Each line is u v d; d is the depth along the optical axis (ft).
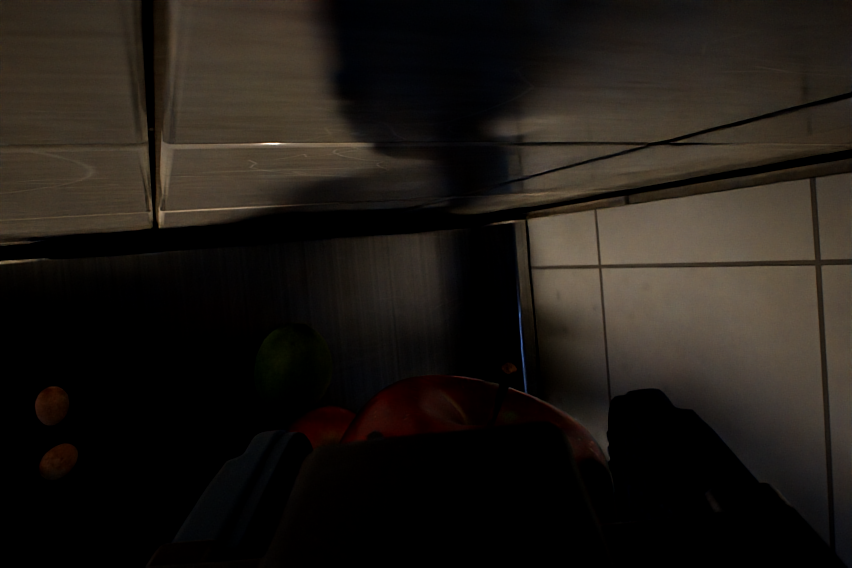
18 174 0.493
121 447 1.374
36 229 0.997
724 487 0.307
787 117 0.541
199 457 1.445
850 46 0.328
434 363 1.709
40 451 1.306
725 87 0.405
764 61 0.347
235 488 0.376
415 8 0.231
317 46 0.263
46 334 1.312
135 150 0.444
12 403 1.285
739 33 0.292
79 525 1.337
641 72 0.351
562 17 0.253
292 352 1.368
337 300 1.591
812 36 0.305
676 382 1.164
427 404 0.502
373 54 0.281
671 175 1.030
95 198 0.683
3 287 1.278
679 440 0.359
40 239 1.214
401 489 0.197
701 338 1.099
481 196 1.140
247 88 0.316
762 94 0.436
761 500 0.292
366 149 0.532
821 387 0.900
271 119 0.389
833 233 0.862
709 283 1.071
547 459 0.202
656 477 0.356
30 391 1.299
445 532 0.173
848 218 0.841
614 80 0.364
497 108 0.414
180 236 1.541
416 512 0.184
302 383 1.364
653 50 0.310
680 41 0.298
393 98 0.364
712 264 1.062
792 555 0.234
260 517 0.357
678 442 0.357
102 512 1.357
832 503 0.900
